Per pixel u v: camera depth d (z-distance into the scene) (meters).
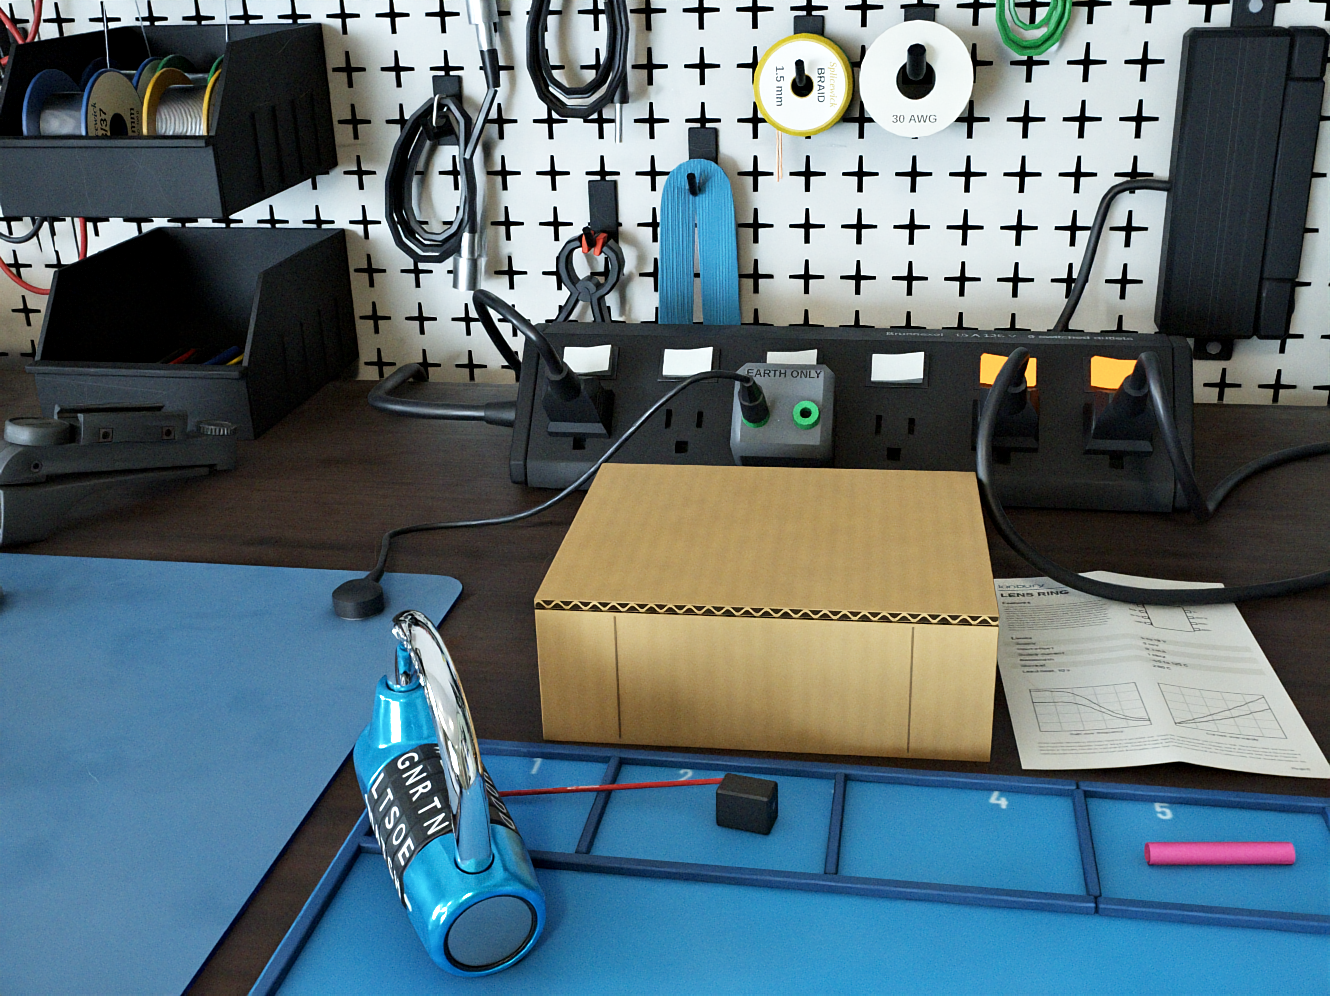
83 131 0.627
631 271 0.730
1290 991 0.305
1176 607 0.474
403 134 0.699
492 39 0.680
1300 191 0.640
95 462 0.568
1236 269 0.657
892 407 0.567
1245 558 0.511
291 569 0.519
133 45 0.725
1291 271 0.653
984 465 0.468
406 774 0.335
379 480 0.605
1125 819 0.363
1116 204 0.678
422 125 0.677
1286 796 0.366
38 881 0.352
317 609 0.488
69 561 0.530
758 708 0.397
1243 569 0.503
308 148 0.698
